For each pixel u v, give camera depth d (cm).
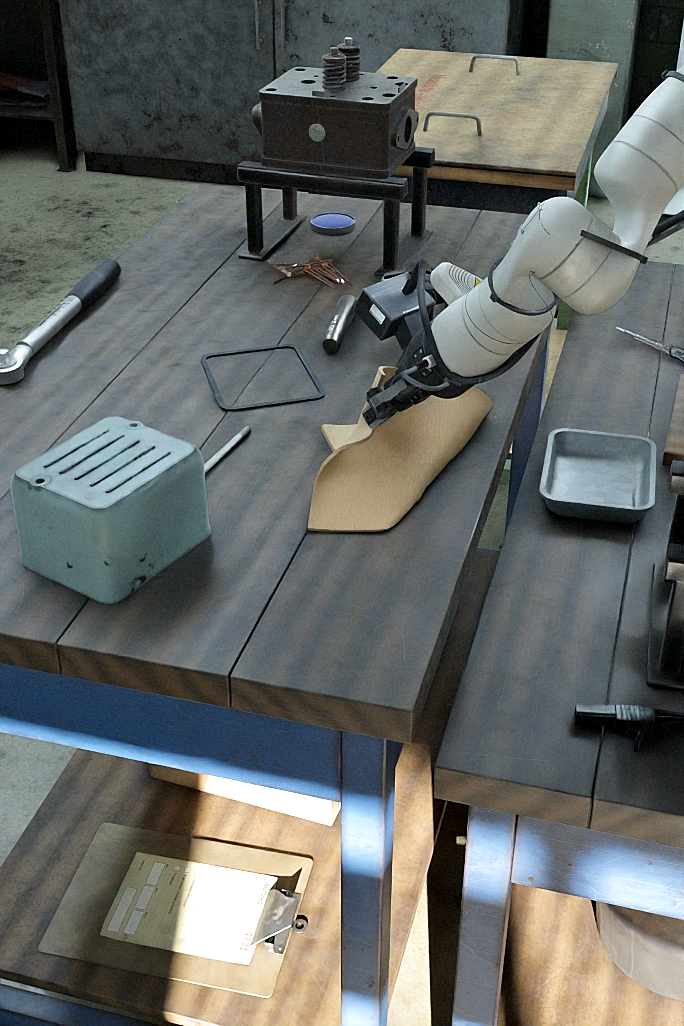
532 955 163.7
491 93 269.9
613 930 158.8
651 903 117.3
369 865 124.5
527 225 104.6
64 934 165.9
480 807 115.9
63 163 494.0
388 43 433.2
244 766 122.5
